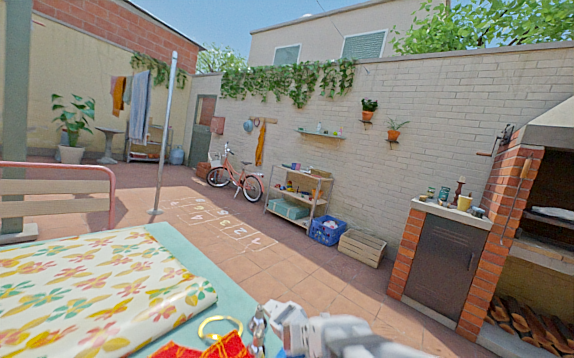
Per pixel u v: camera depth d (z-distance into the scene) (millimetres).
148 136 4752
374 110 2533
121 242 580
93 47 3923
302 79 3282
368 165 2646
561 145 1231
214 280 516
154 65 4729
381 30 5689
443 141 2184
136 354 322
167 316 373
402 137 2419
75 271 451
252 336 391
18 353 284
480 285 1432
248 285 1555
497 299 1783
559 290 1699
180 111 5396
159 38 4817
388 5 5622
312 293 1612
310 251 2274
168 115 2292
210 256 1813
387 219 2497
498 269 1380
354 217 2741
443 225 1566
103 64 4081
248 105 4061
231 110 4384
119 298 407
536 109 1796
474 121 2039
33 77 3469
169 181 3805
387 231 2494
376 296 1738
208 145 4885
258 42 8685
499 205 1388
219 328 393
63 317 351
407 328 1457
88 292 407
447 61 2179
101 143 4335
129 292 425
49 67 3574
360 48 6019
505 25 2680
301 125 3288
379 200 2557
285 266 1897
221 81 4626
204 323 395
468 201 1622
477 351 1382
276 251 2126
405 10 5369
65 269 451
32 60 3421
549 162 1687
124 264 501
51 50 3548
